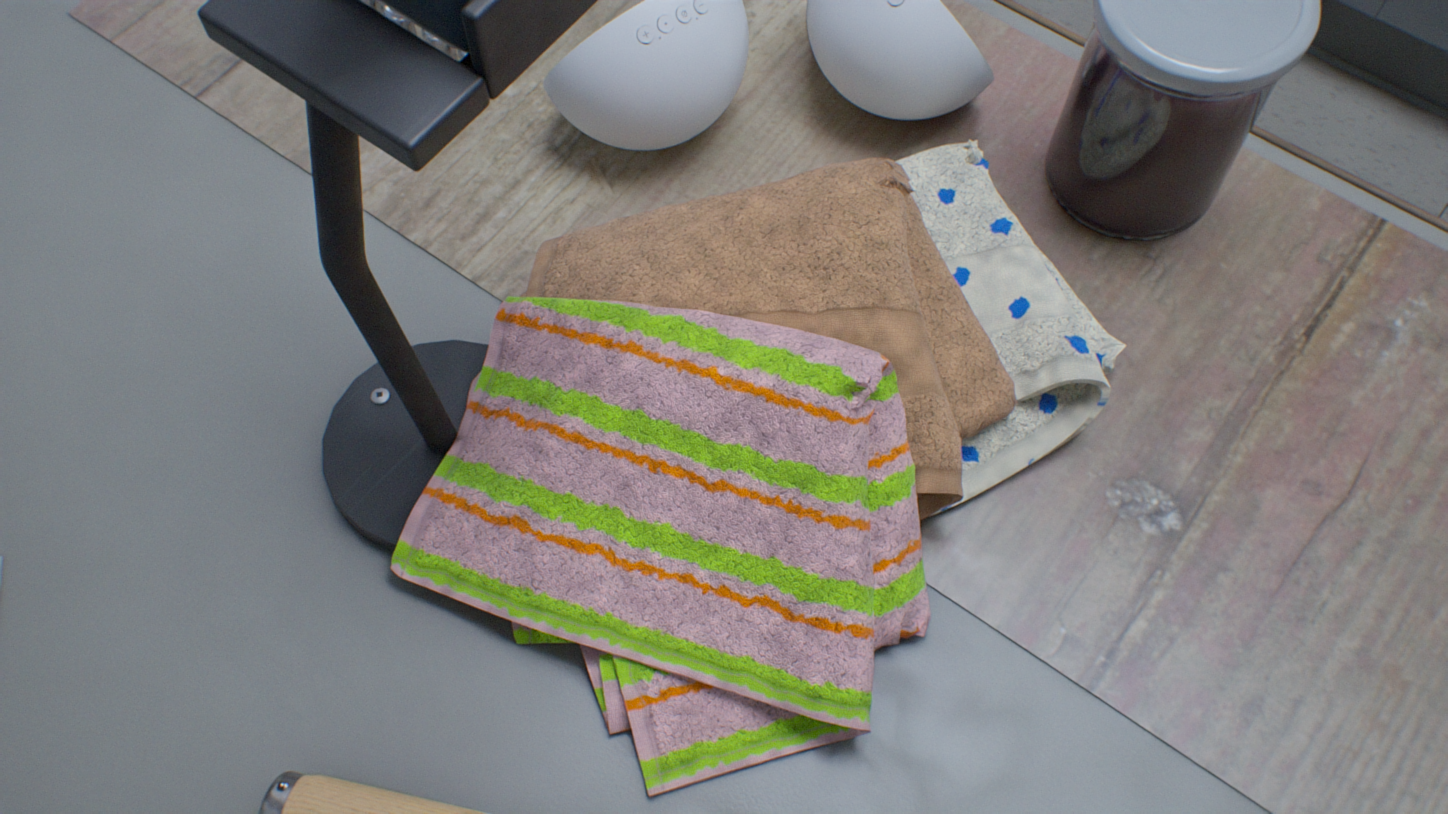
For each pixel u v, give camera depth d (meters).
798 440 0.529
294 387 0.622
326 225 0.441
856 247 0.571
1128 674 0.565
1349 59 1.877
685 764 0.544
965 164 0.637
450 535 0.568
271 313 0.639
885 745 0.552
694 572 0.548
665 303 0.584
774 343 0.541
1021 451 0.598
